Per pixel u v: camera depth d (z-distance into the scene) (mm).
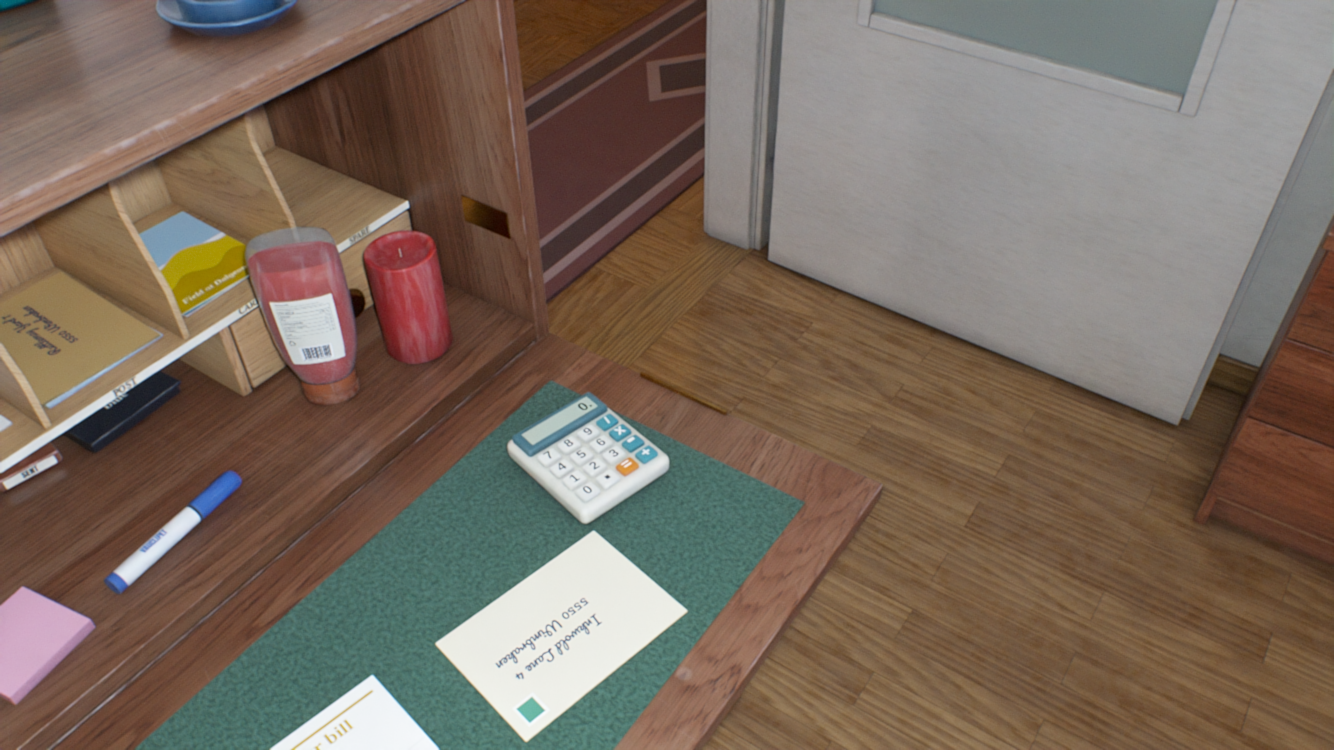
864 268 2286
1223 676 1643
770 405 2101
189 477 964
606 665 812
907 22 1913
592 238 2522
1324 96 1596
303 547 903
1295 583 1770
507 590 866
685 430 1000
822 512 924
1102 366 2061
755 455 975
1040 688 1632
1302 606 1736
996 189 1987
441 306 1054
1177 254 1844
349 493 972
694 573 876
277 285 929
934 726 1588
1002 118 1901
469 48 938
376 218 1102
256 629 843
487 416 1017
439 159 1054
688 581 871
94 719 787
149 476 966
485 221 1065
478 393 1041
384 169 1118
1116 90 1747
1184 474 1952
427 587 870
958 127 1963
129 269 943
